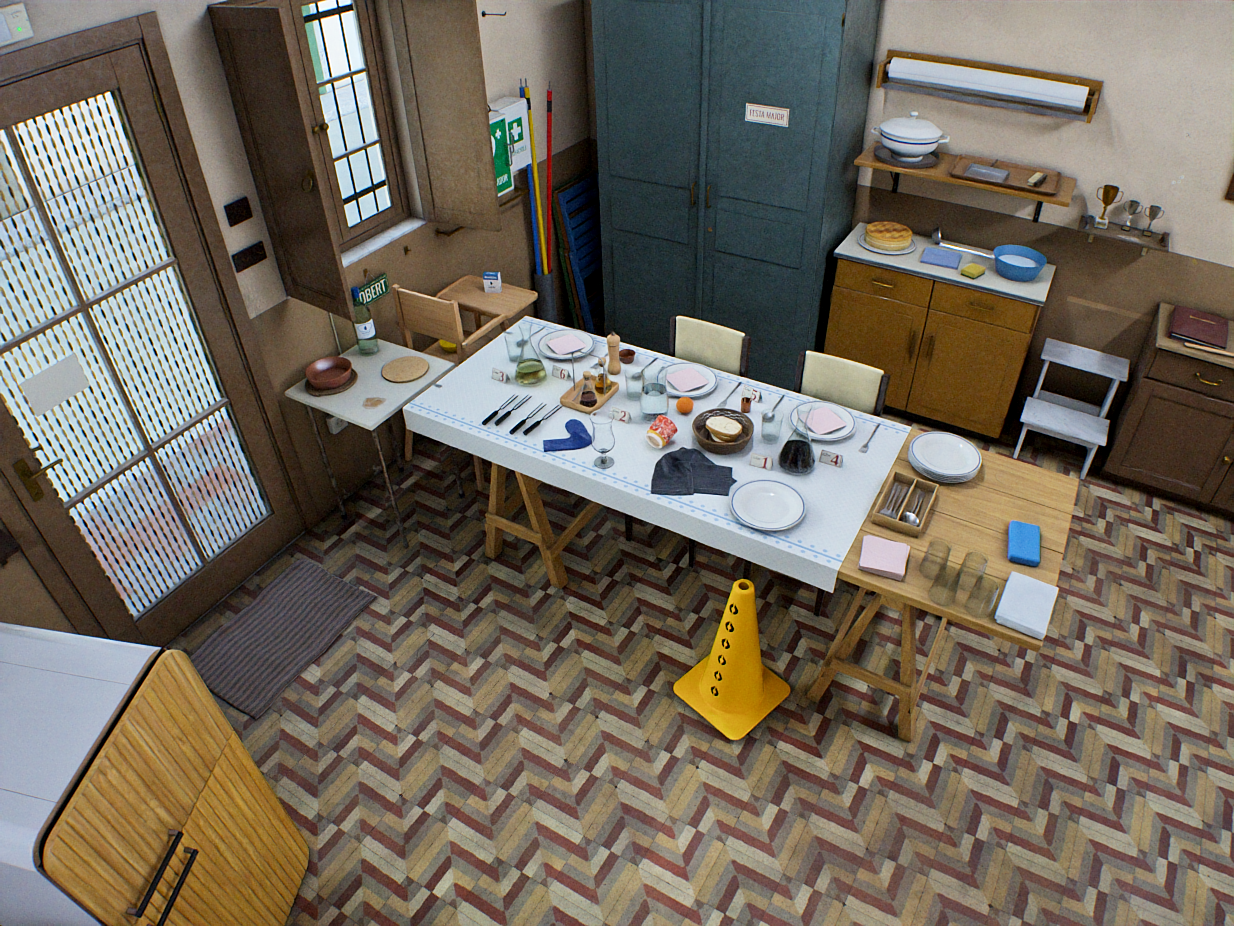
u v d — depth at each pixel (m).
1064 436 3.656
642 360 3.235
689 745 2.740
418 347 3.903
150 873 1.656
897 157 3.505
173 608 3.100
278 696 2.936
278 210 2.837
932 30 3.329
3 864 1.401
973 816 2.484
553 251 4.639
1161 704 2.752
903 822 2.486
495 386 3.126
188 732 1.795
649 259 4.198
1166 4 2.796
